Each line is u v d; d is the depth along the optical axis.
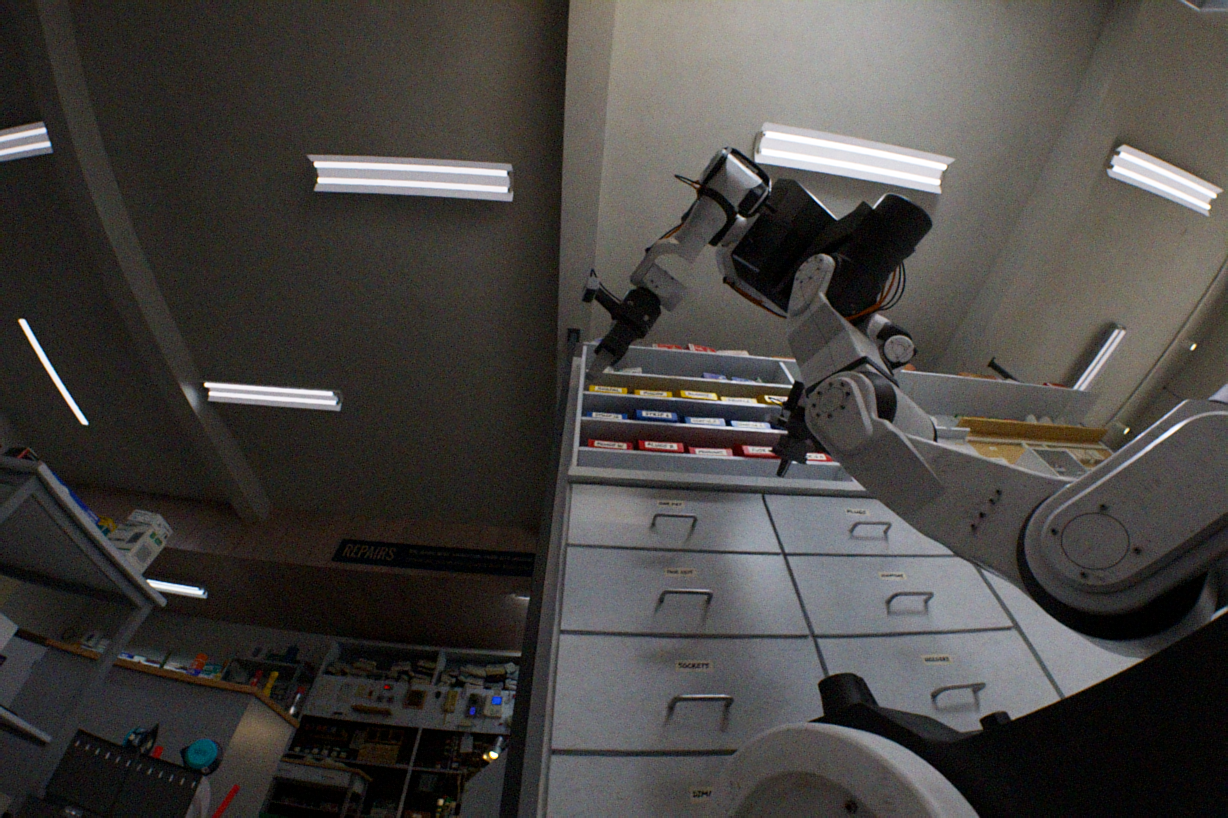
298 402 3.348
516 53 2.067
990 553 0.397
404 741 3.921
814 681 0.723
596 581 0.854
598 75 1.967
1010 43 1.954
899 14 1.926
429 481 3.982
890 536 1.012
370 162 2.327
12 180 2.192
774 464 1.529
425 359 3.180
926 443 0.510
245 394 3.314
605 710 0.663
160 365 2.919
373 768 3.659
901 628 0.815
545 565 1.370
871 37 1.999
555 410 3.480
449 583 3.926
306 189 2.435
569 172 2.235
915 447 0.520
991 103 2.147
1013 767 0.199
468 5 1.931
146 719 1.883
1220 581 0.295
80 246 2.537
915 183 2.387
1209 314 2.884
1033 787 0.186
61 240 2.495
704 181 0.841
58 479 0.989
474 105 2.208
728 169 0.801
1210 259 2.597
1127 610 0.263
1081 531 0.305
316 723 3.940
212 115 2.149
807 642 0.782
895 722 0.264
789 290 0.951
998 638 0.802
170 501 4.102
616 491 1.058
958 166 2.365
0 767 1.437
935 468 0.486
